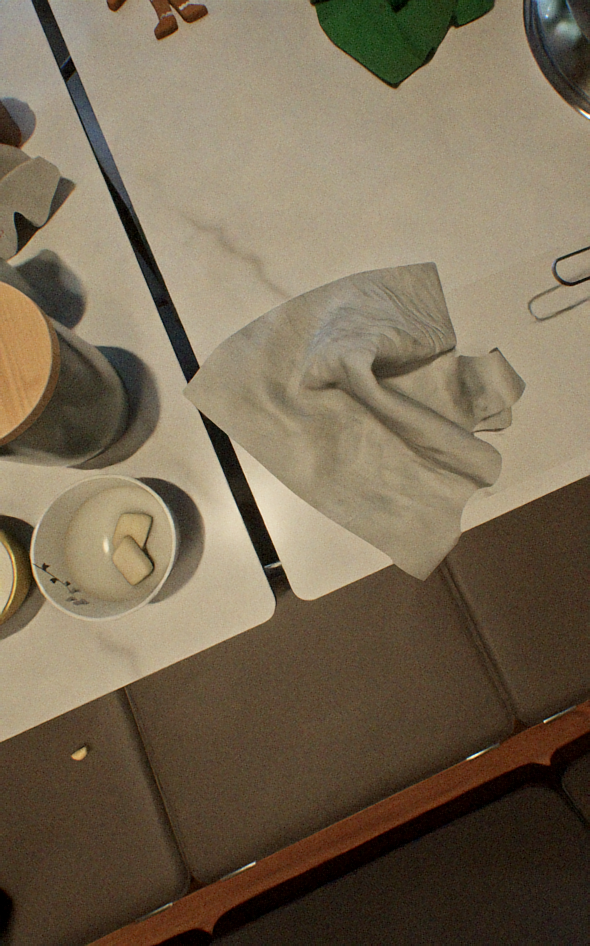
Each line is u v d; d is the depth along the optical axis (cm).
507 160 41.3
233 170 41.3
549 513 63.7
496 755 60.1
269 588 35.3
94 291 39.4
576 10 39.5
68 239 40.2
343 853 58.3
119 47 43.5
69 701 34.0
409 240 40.0
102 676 34.3
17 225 40.5
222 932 57.0
